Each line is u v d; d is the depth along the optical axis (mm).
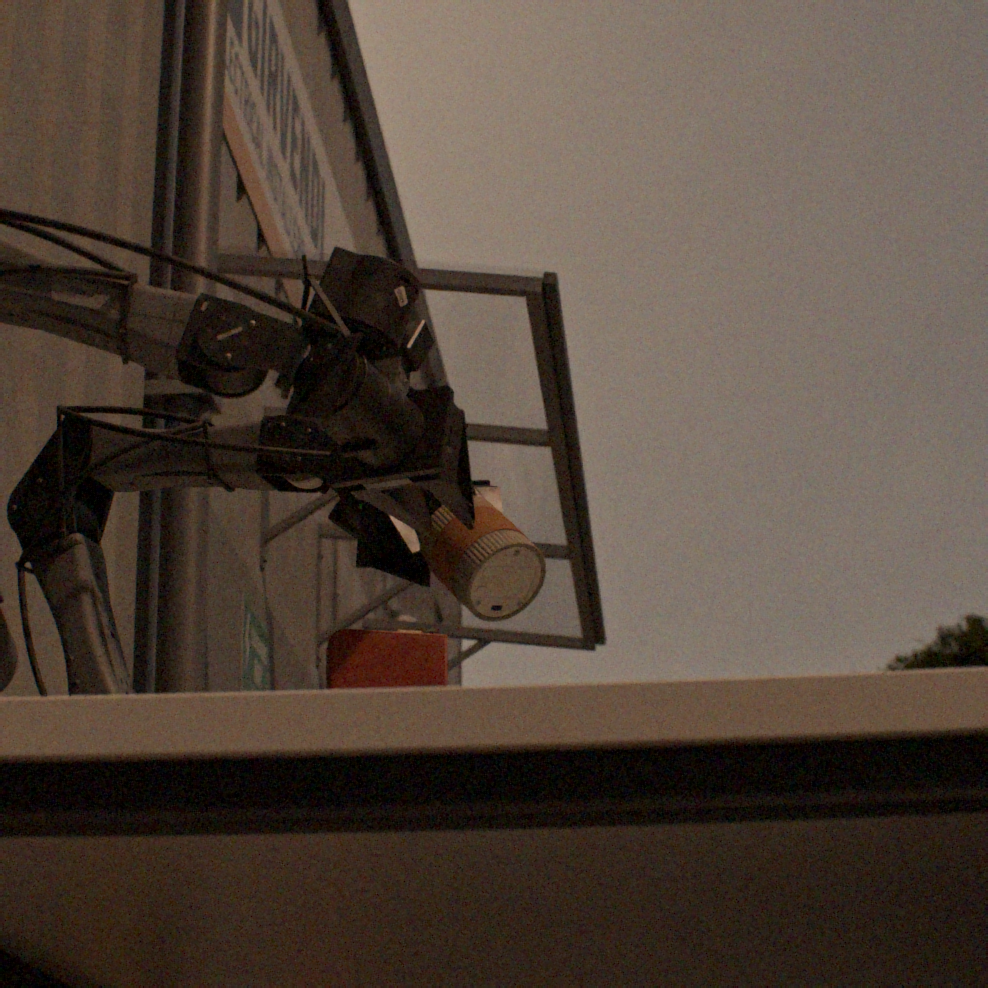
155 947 2050
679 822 1365
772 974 2227
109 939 2010
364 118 6967
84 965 2158
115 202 3914
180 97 4318
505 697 1357
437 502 2193
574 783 1348
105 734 1372
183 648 3985
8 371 3248
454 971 2183
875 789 1331
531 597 2094
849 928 1976
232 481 2323
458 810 1350
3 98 3265
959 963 2189
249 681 4994
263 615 5214
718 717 1342
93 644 2278
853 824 1566
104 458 2281
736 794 1338
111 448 2336
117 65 3944
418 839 1596
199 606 4023
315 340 1923
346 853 1642
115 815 1367
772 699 1342
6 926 1952
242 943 2025
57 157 3538
